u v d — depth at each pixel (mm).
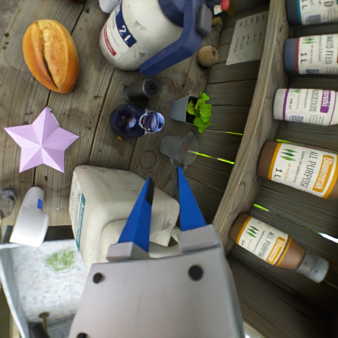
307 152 210
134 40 206
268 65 207
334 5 140
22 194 266
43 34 162
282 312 205
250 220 271
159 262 60
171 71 427
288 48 231
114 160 400
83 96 298
